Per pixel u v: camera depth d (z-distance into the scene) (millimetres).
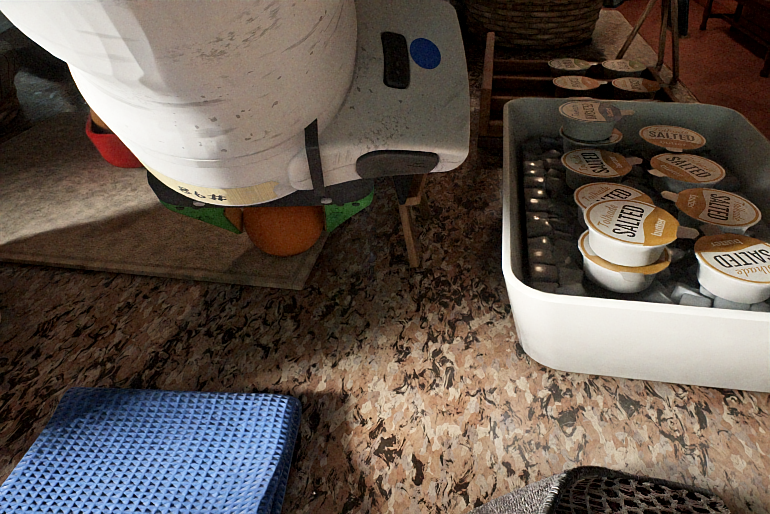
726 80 3561
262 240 362
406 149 184
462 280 359
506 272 259
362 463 248
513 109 458
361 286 358
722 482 234
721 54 4084
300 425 267
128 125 145
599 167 365
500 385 284
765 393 273
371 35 185
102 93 136
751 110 3097
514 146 436
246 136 147
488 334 316
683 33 665
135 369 301
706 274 277
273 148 158
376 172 200
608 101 450
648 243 257
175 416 259
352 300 346
